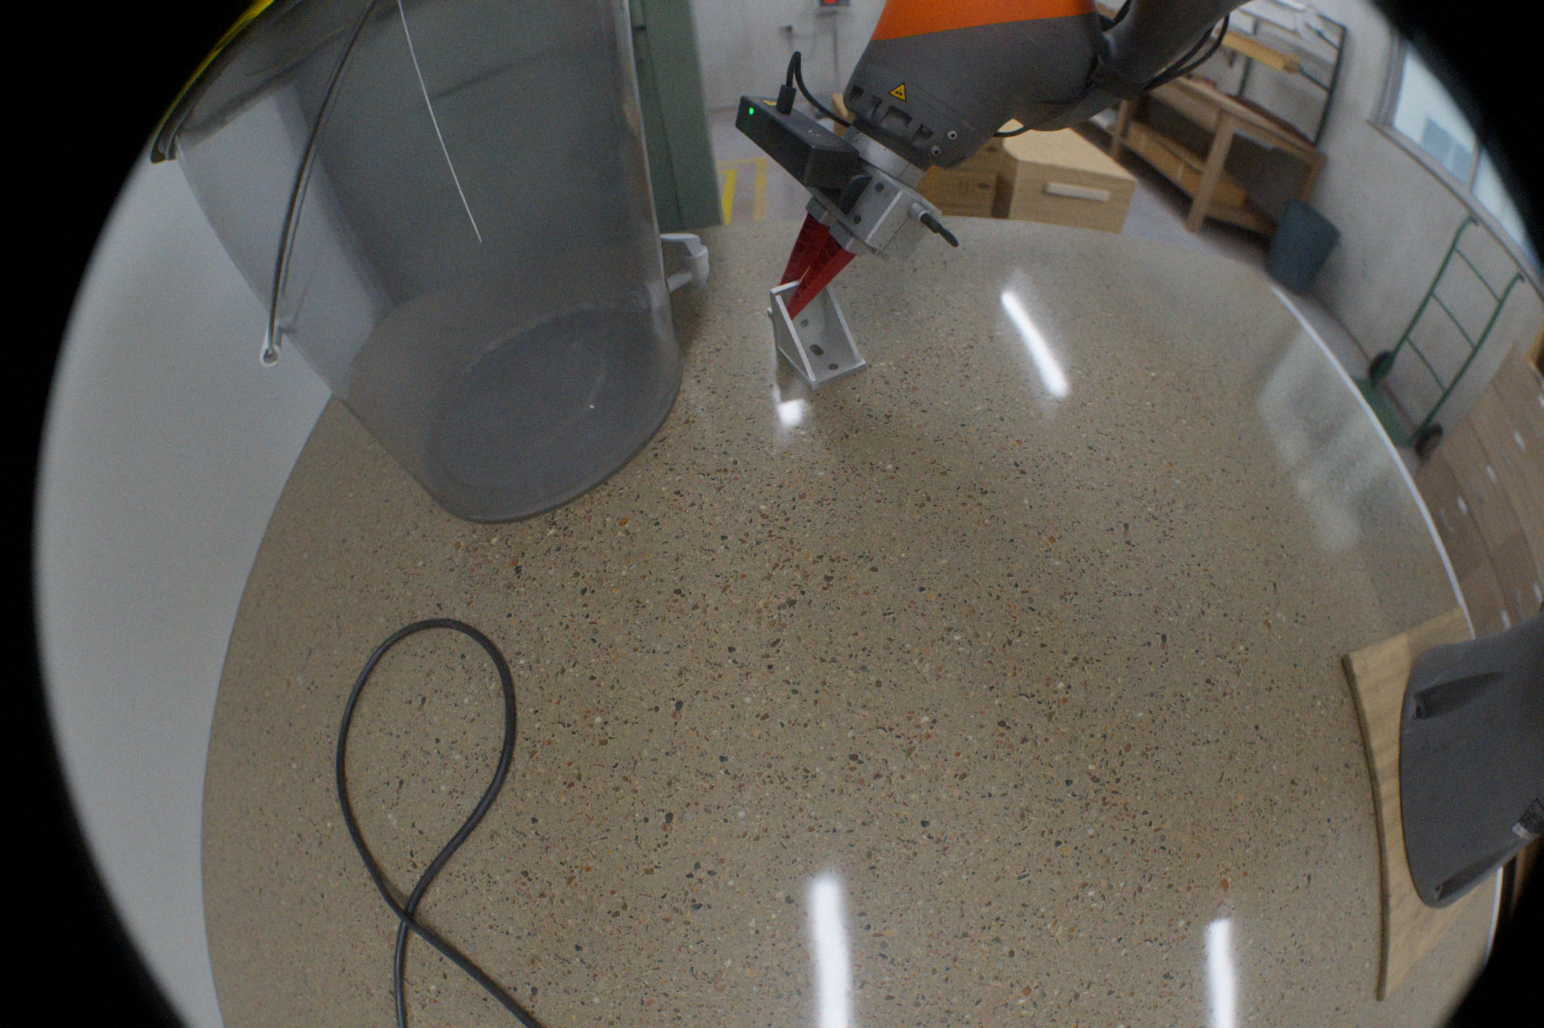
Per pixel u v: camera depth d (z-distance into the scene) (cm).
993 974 20.7
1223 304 48.5
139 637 18.2
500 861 23.9
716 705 28.6
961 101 23.6
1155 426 37.9
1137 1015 18.2
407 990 18.9
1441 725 18.0
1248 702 26.5
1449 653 20.7
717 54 266.8
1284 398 40.4
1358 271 149.1
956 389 39.9
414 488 37.8
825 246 34.9
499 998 19.2
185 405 23.8
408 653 30.3
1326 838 20.9
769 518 34.5
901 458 36.6
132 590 17.8
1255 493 34.4
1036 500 34.5
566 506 35.7
